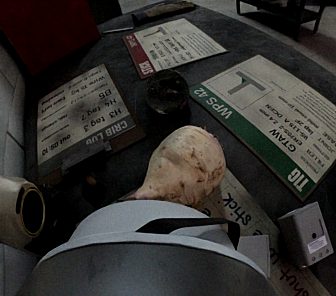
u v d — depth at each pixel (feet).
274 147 1.012
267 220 0.829
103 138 1.242
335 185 0.833
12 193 0.370
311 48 5.623
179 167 0.712
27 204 0.410
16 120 1.513
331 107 1.084
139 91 1.455
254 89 1.266
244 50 1.557
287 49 1.507
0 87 1.377
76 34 2.038
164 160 0.733
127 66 1.687
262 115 1.139
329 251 0.562
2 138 1.180
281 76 1.303
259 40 1.631
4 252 0.752
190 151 0.725
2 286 0.647
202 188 0.762
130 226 0.225
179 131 0.796
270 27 6.696
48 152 1.275
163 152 0.751
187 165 0.715
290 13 5.702
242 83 1.315
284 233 0.719
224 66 1.462
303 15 5.570
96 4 4.382
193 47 1.670
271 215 0.840
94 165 1.161
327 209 0.784
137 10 2.632
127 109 1.353
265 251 0.650
